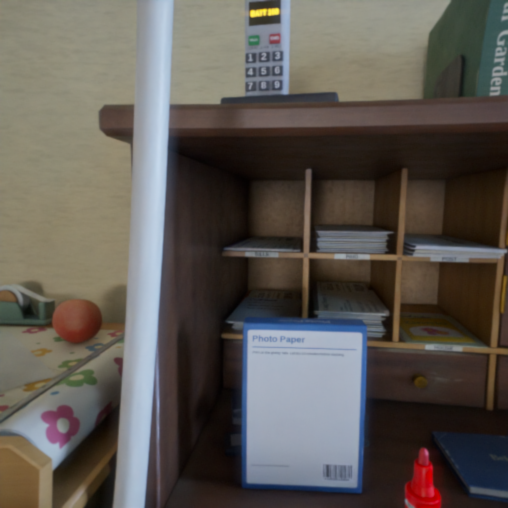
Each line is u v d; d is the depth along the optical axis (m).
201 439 0.469
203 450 0.449
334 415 0.376
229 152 0.376
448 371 0.546
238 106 0.283
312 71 0.779
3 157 0.874
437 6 0.742
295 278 0.790
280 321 0.373
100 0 0.809
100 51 0.821
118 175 0.850
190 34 0.797
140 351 0.184
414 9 0.746
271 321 0.373
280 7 0.449
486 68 0.486
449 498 0.386
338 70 0.773
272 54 0.456
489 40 0.482
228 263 0.612
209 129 0.285
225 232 0.585
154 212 0.176
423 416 0.527
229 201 0.608
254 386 0.375
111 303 0.889
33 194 0.877
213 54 0.796
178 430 0.402
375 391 0.561
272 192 0.773
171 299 0.369
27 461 0.319
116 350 0.513
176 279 0.380
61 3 0.819
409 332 0.581
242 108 0.281
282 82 0.457
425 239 0.608
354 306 0.572
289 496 0.381
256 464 0.385
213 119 0.283
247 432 0.381
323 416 0.376
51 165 0.864
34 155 0.865
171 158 0.361
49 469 0.328
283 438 0.381
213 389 0.541
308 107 0.275
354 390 0.372
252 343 0.370
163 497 0.368
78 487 0.366
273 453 0.383
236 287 0.682
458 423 0.513
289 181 0.767
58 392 0.401
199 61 0.801
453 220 0.687
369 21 0.757
